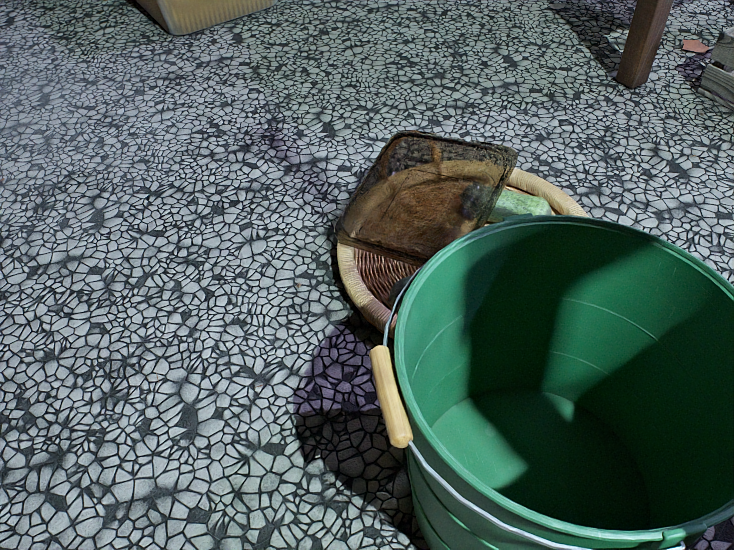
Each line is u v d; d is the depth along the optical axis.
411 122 1.197
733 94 1.166
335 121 1.209
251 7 1.522
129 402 0.800
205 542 0.677
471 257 0.591
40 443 0.765
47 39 1.497
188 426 0.774
